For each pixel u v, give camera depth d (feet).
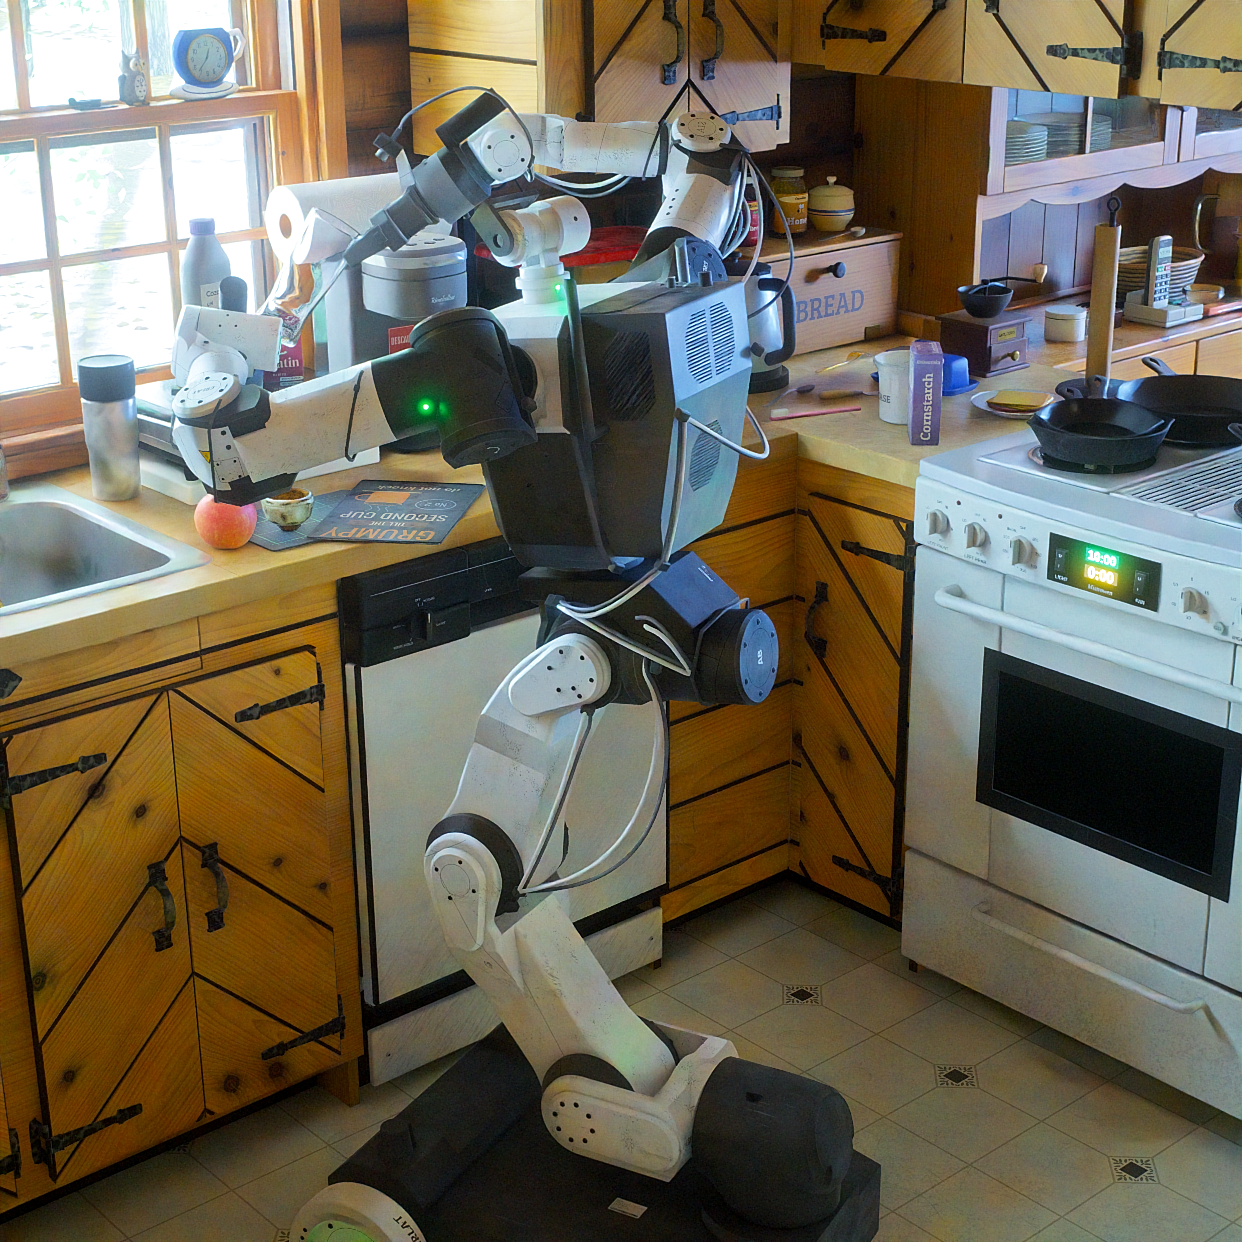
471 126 9.168
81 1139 9.456
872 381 12.407
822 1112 8.639
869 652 11.377
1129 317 14.785
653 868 11.502
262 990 9.933
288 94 11.286
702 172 9.031
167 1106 9.739
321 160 11.385
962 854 11.111
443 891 8.872
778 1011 11.526
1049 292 15.761
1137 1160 10.210
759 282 12.022
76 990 9.250
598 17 10.797
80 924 9.165
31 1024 9.205
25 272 10.586
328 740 9.903
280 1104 10.720
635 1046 9.090
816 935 12.315
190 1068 9.770
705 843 11.874
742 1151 8.655
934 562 10.766
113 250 10.872
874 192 13.955
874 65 11.337
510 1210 8.964
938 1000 11.620
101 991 9.329
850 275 13.103
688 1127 8.782
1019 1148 10.311
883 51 11.267
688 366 7.699
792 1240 8.652
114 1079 9.500
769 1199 8.672
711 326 7.840
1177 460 10.595
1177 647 9.750
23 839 8.868
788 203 13.000
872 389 12.230
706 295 7.802
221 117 11.080
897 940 12.252
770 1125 8.620
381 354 11.217
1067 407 10.761
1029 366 12.689
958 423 11.514
